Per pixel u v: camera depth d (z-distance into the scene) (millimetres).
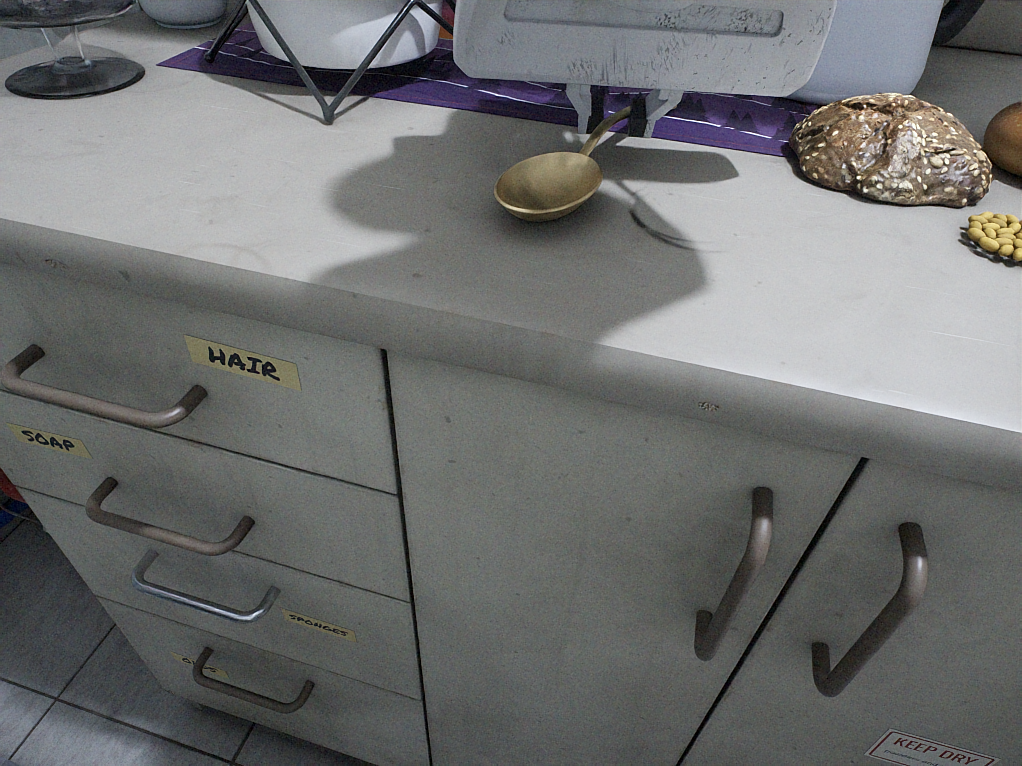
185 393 440
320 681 721
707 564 401
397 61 487
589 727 601
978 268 350
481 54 365
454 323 308
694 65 364
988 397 274
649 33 348
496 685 599
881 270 345
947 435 271
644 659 495
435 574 501
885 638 338
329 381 390
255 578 597
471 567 480
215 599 655
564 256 342
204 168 399
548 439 369
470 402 368
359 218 362
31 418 522
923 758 474
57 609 1112
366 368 374
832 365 285
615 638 488
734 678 479
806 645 426
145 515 577
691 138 462
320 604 593
